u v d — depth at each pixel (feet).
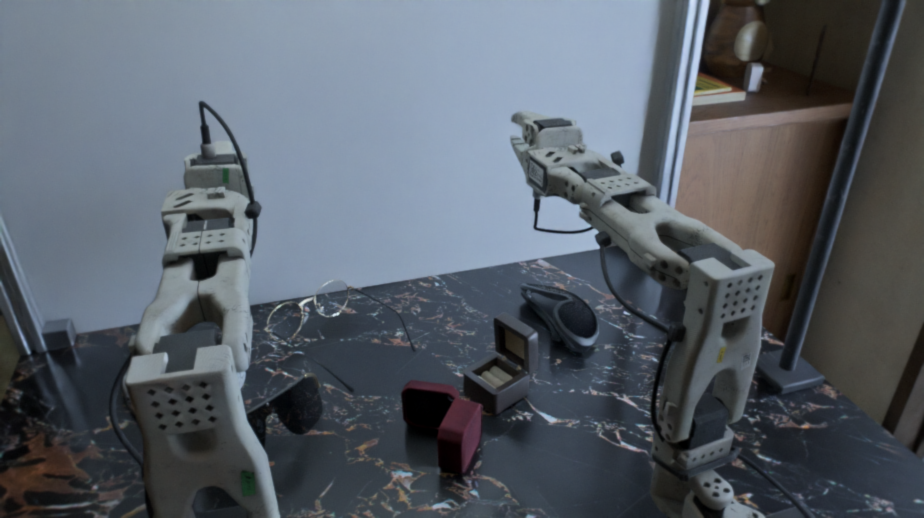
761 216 4.489
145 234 2.742
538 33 2.841
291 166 2.792
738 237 4.515
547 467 2.216
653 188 1.761
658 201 1.736
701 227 1.610
